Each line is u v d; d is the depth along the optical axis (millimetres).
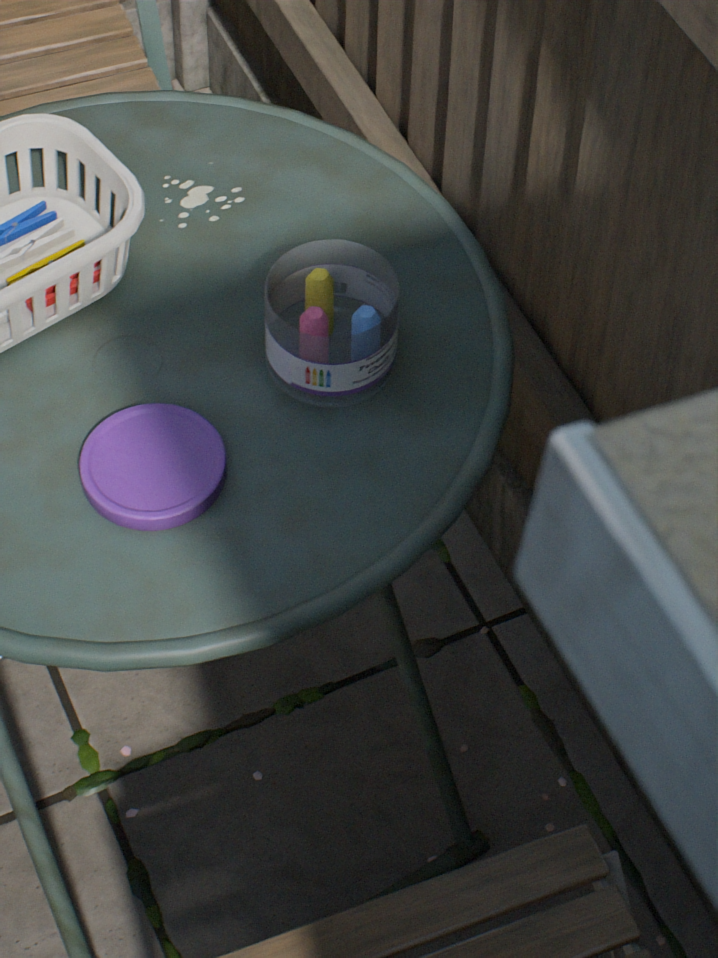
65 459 1558
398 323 1669
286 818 2130
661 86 1667
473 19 1990
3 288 1670
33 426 1579
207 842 2108
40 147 1706
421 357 1645
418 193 1776
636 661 408
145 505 1515
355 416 1600
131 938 2035
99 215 1717
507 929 1579
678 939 2059
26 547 1502
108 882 2074
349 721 2212
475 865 1614
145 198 1753
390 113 2288
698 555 401
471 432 1595
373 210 1756
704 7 1481
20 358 1625
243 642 1459
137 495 1521
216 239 1724
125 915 2051
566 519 422
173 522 1515
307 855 2103
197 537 1515
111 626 1459
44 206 1727
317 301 1612
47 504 1529
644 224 1776
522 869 1614
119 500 1518
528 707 2234
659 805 413
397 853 2109
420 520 1537
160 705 2215
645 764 415
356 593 1491
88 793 2140
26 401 1595
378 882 2086
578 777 2175
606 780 2178
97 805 2132
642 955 1569
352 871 2093
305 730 2202
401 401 1613
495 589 2337
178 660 1451
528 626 2306
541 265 2020
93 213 1719
